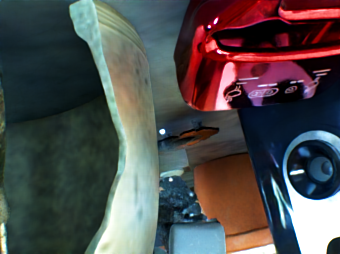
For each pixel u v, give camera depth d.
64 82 0.161
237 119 0.284
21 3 0.107
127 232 0.104
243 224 0.395
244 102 0.137
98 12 0.110
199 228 0.124
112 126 0.179
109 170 0.178
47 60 0.140
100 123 0.184
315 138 0.179
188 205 0.322
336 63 0.130
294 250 0.194
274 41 0.144
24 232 0.177
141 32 0.136
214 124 0.284
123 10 0.121
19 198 0.184
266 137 0.208
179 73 0.126
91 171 0.183
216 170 0.425
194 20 0.108
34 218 0.181
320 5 0.109
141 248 0.111
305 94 0.145
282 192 0.200
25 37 0.123
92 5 0.110
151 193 0.119
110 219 0.098
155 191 0.123
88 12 0.110
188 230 0.123
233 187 0.413
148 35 0.139
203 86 0.122
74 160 0.188
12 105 0.172
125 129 0.108
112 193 0.101
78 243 0.172
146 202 0.114
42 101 0.175
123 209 0.103
